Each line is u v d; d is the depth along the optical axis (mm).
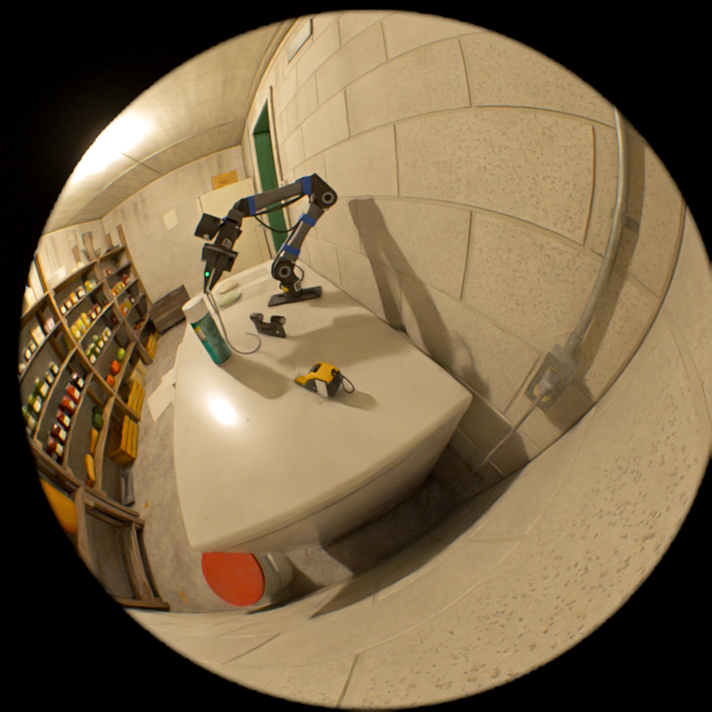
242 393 429
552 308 263
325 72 228
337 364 472
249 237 2093
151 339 2040
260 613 317
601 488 82
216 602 414
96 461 527
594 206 121
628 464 65
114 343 1387
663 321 76
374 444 339
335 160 509
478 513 406
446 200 328
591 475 112
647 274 92
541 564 73
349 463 318
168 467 1022
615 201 84
